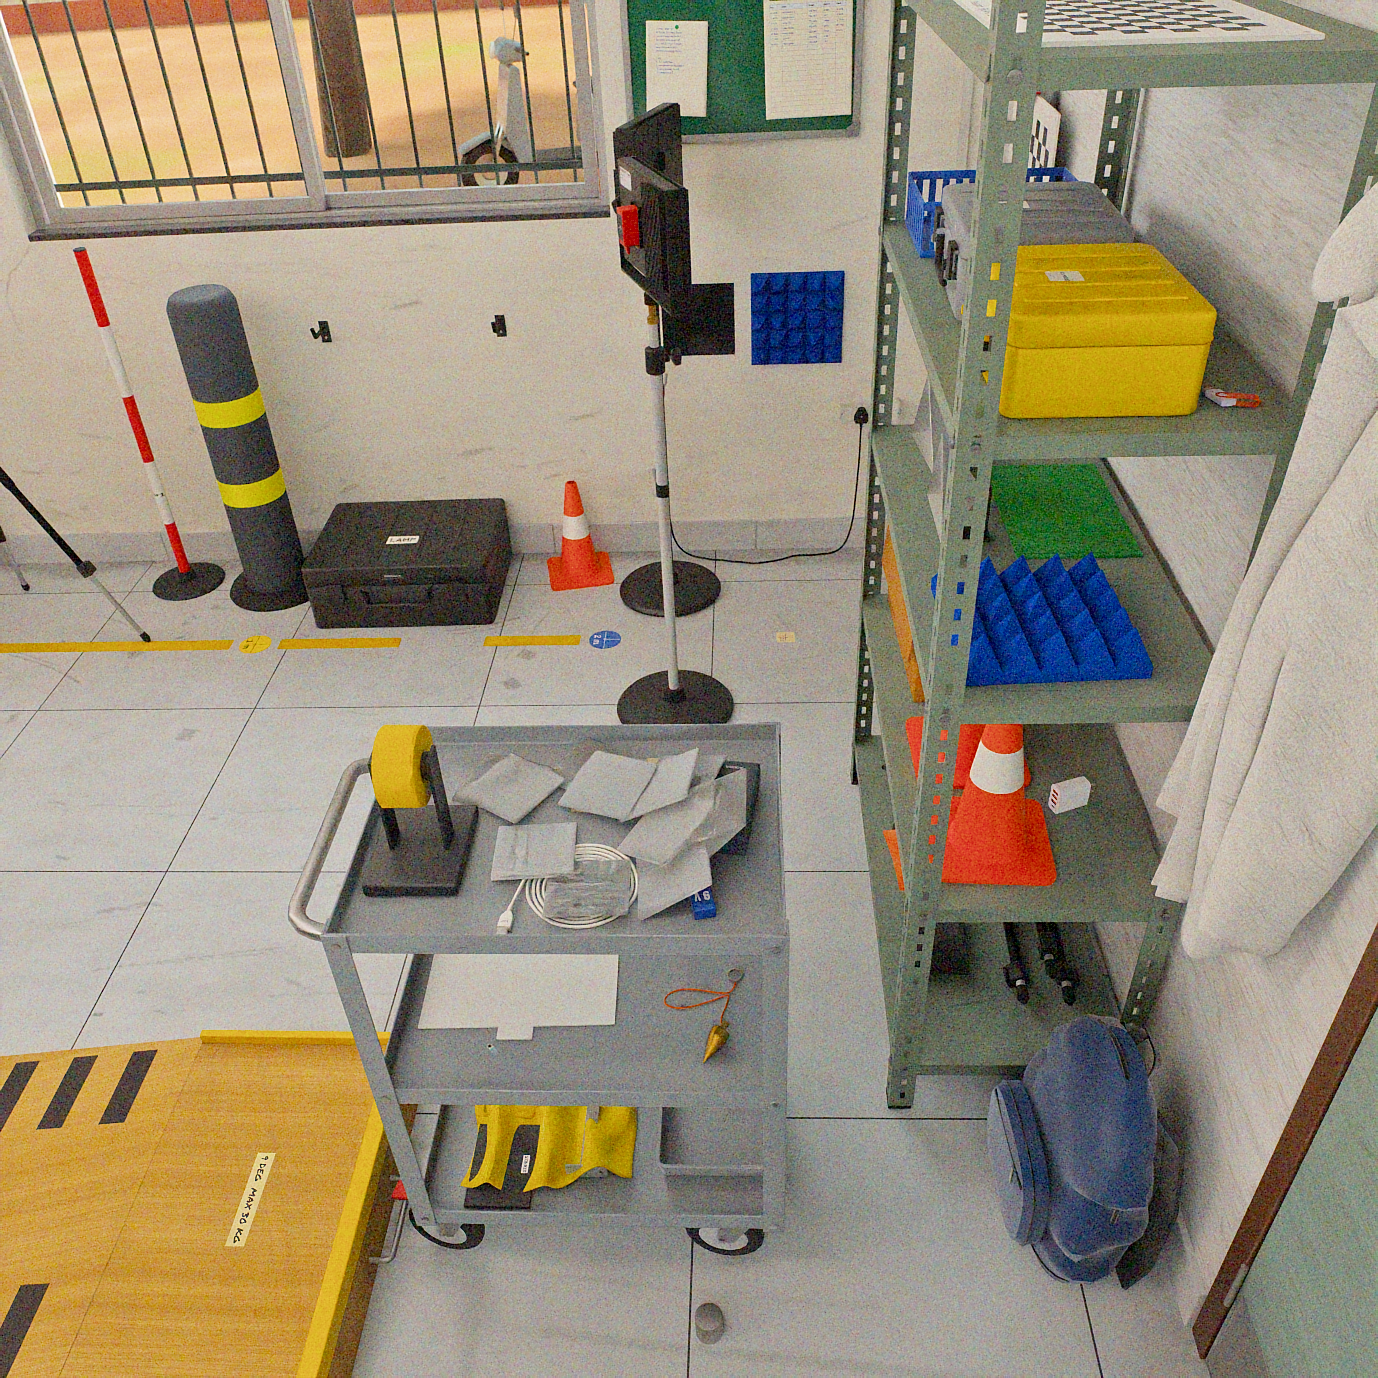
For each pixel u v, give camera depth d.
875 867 2.368
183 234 3.162
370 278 3.214
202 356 3.083
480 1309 1.807
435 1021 1.672
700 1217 1.708
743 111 2.919
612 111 2.940
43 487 3.638
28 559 3.783
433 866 1.470
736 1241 1.823
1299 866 1.245
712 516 3.606
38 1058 2.165
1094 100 2.162
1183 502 1.753
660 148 2.754
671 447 3.476
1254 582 1.192
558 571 3.583
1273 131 1.428
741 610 3.377
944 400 1.416
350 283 3.224
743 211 3.071
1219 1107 1.635
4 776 2.913
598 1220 1.724
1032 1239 1.756
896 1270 1.828
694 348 3.292
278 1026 2.260
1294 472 1.119
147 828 2.735
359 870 1.498
